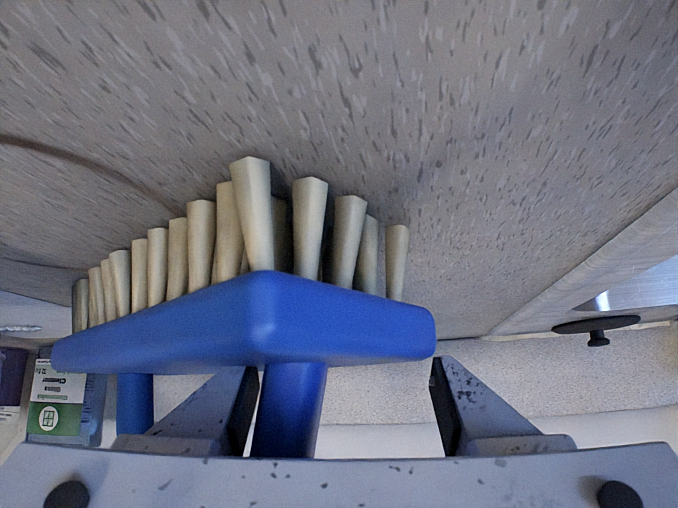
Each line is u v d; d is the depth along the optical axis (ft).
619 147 0.263
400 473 0.175
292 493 0.166
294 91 0.208
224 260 0.278
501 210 0.366
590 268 0.542
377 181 0.307
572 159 0.279
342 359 0.277
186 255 0.342
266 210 0.258
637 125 0.238
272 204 0.317
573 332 1.249
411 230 0.410
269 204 0.261
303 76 0.197
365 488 0.168
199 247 0.304
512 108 0.224
